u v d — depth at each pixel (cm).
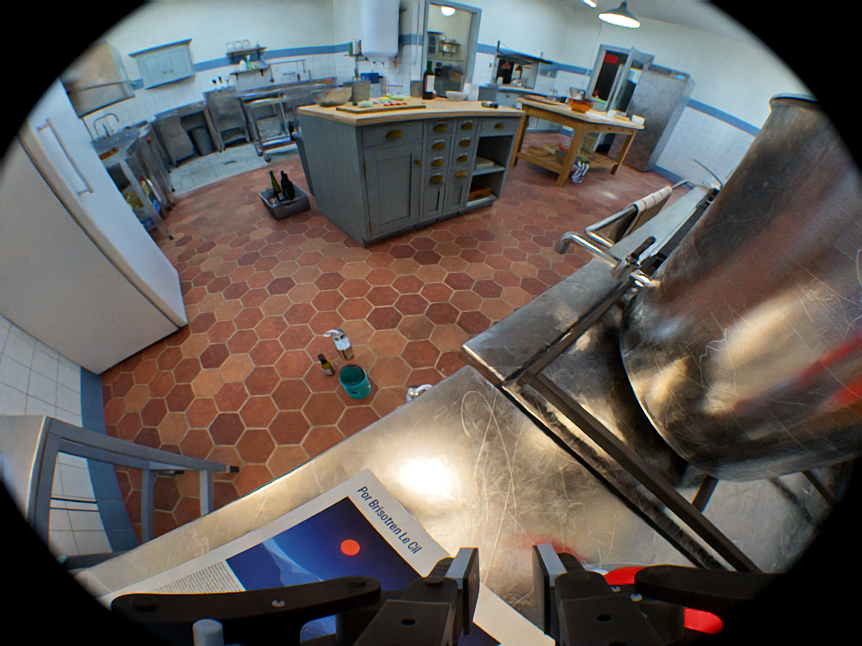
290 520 16.6
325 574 14.1
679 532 17.9
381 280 157.4
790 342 10.2
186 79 245.2
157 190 191.9
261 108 359.8
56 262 59.7
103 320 88.4
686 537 17.4
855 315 6.2
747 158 12.9
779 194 9.7
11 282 47.5
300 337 129.9
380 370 121.6
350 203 152.4
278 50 289.3
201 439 93.0
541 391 26.6
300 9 243.7
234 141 377.9
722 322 15.1
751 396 13.0
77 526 40.1
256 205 213.7
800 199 8.3
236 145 361.7
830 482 16.7
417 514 17.8
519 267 171.8
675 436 19.9
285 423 102.6
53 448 24.6
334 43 325.9
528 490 19.2
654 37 228.5
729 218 14.6
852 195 5.1
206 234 185.2
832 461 8.5
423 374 121.5
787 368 10.4
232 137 349.6
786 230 9.7
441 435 22.1
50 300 64.2
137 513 66.4
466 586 5.3
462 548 8.2
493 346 31.2
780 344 10.8
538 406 27.9
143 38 154.3
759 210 11.5
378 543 16.1
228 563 13.4
